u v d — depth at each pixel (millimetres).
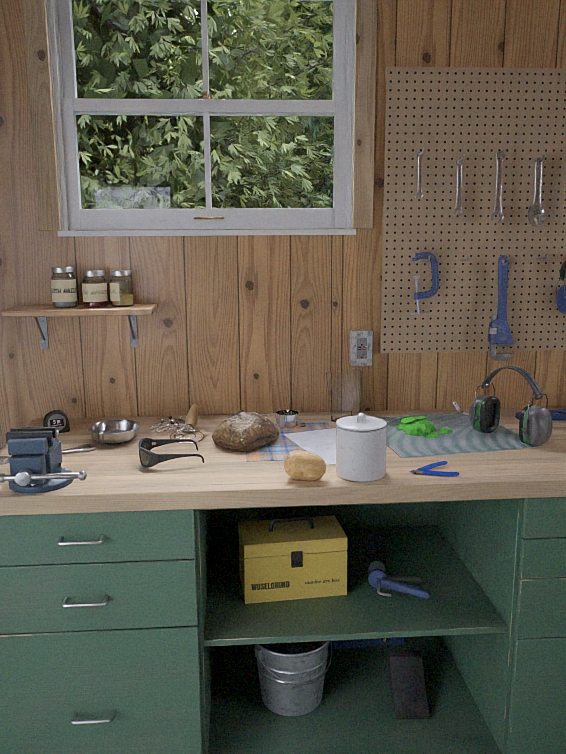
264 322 2263
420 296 2206
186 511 1655
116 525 1649
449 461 1825
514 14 2127
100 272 2100
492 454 1880
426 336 2284
